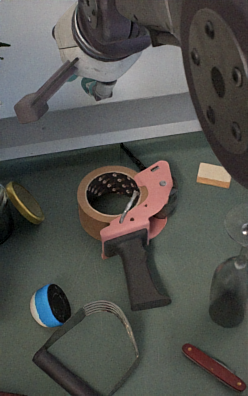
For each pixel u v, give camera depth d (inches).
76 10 21.11
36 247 40.46
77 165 43.66
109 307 37.05
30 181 43.12
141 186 40.07
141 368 36.27
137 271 37.57
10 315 37.98
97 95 25.77
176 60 42.09
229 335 37.33
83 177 43.30
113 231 38.19
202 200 42.35
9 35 38.04
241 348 36.88
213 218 41.62
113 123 45.44
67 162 43.31
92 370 36.19
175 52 41.54
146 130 46.80
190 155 44.30
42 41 38.88
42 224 41.35
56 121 44.25
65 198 42.41
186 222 41.46
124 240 38.50
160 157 44.20
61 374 34.97
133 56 23.22
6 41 38.34
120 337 37.28
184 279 39.30
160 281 39.23
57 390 35.53
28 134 44.70
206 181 42.78
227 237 40.86
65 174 43.43
